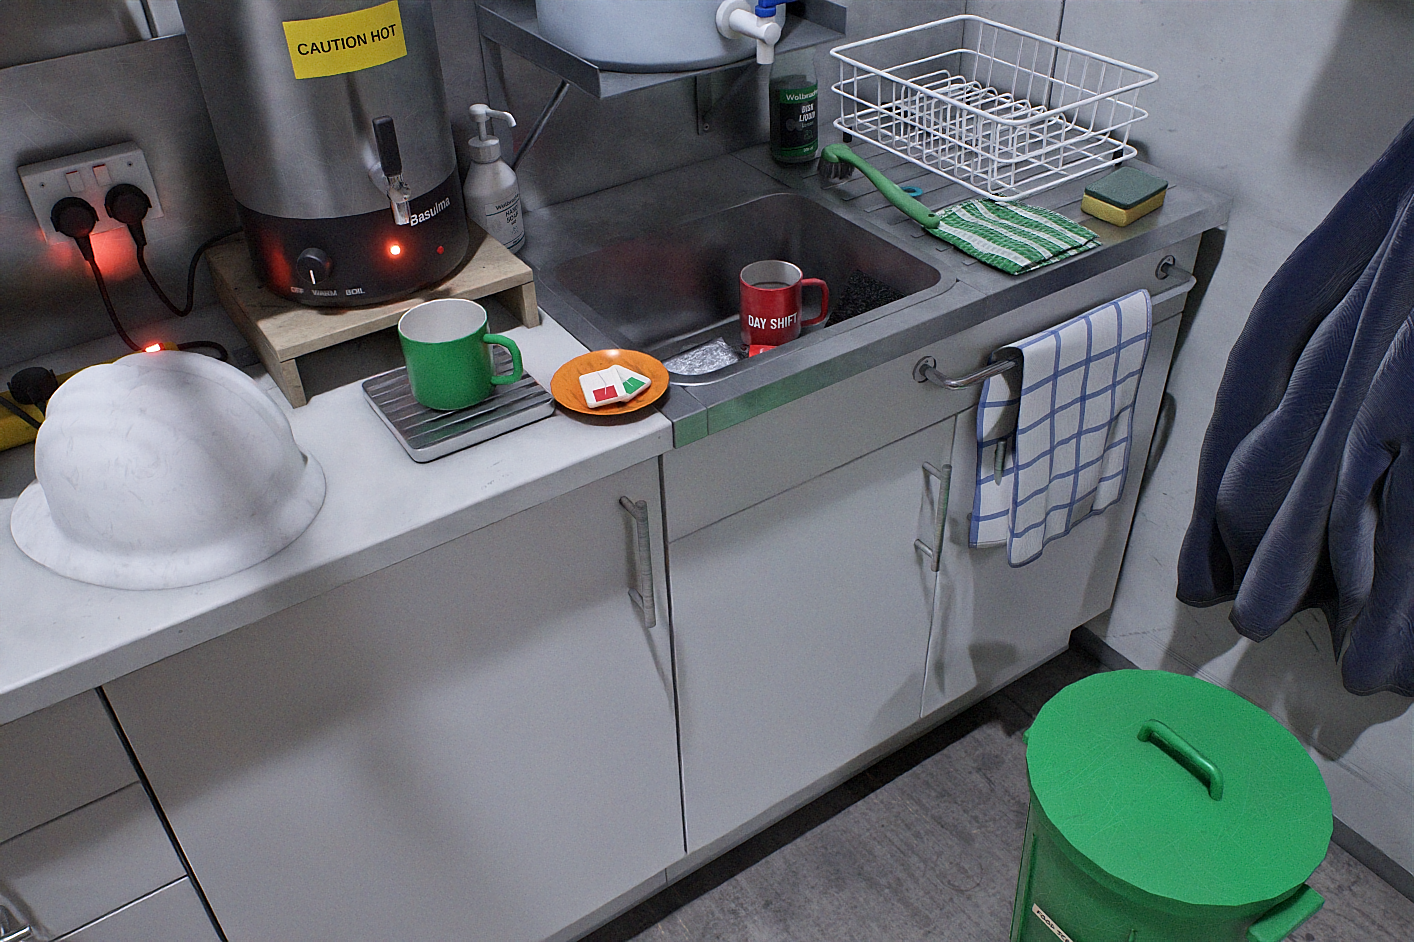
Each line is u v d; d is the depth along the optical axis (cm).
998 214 147.0
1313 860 124.5
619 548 124.5
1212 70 149.5
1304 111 141.3
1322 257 136.4
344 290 118.9
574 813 143.3
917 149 166.6
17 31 114.0
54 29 115.6
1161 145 159.9
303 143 109.6
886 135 170.6
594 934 170.4
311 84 106.5
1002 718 199.5
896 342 128.1
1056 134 169.2
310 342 116.7
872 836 181.9
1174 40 152.5
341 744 116.3
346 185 112.6
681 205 154.6
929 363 138.1
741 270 152.2
